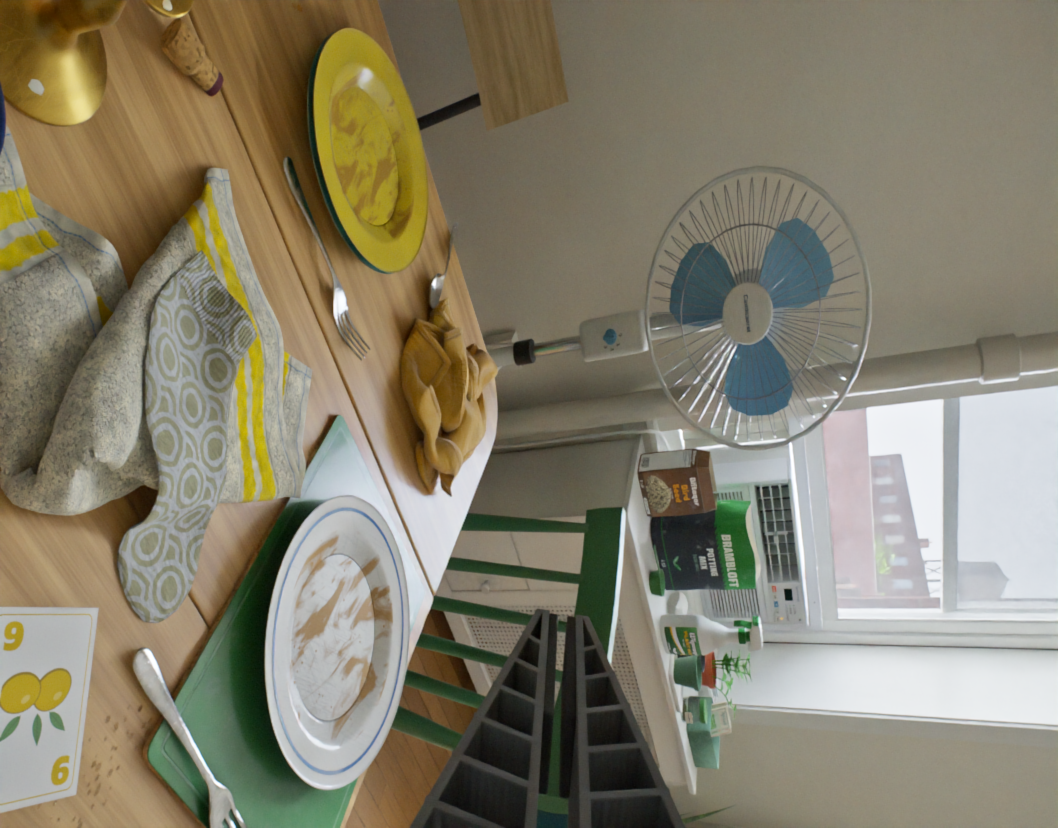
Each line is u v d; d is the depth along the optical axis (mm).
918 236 1364
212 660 503
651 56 1363
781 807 2382
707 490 1678
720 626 1770
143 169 489
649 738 2037
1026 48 1168
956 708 1949
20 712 386
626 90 1409
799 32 1263
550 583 1831
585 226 1582
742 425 1973
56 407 407
